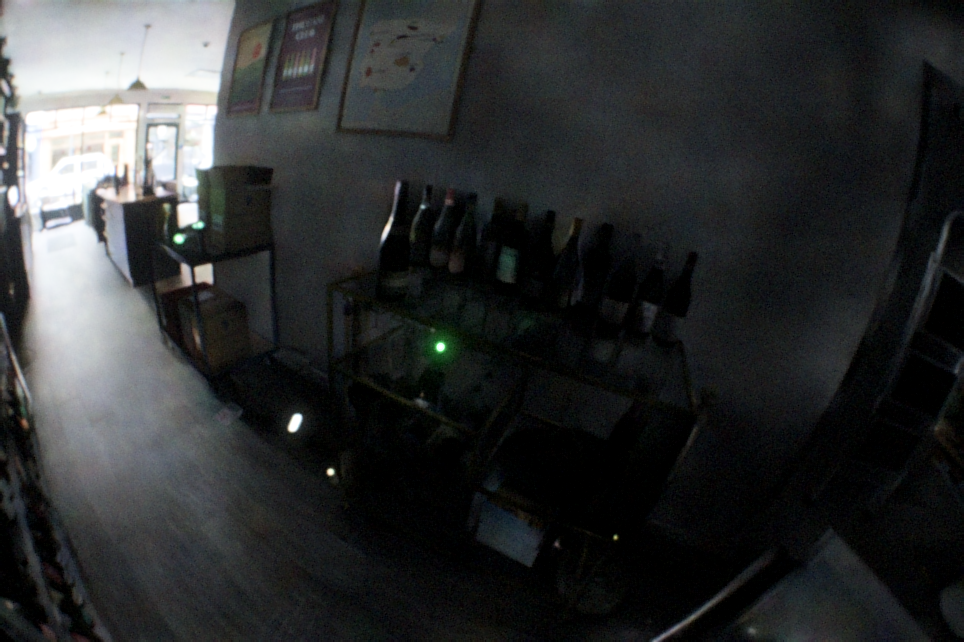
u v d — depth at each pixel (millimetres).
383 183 1484
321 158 1577
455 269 1199
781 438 1148
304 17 1351
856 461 988
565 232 1263
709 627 1029
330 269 1760
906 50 508
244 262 2093
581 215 1222
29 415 829
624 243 1195
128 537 790
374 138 1432
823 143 809
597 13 954
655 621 1076
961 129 495
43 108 2417
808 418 1082
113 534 757
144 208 2375
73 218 4013
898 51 530
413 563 1210
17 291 1468
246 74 1619
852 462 1049
